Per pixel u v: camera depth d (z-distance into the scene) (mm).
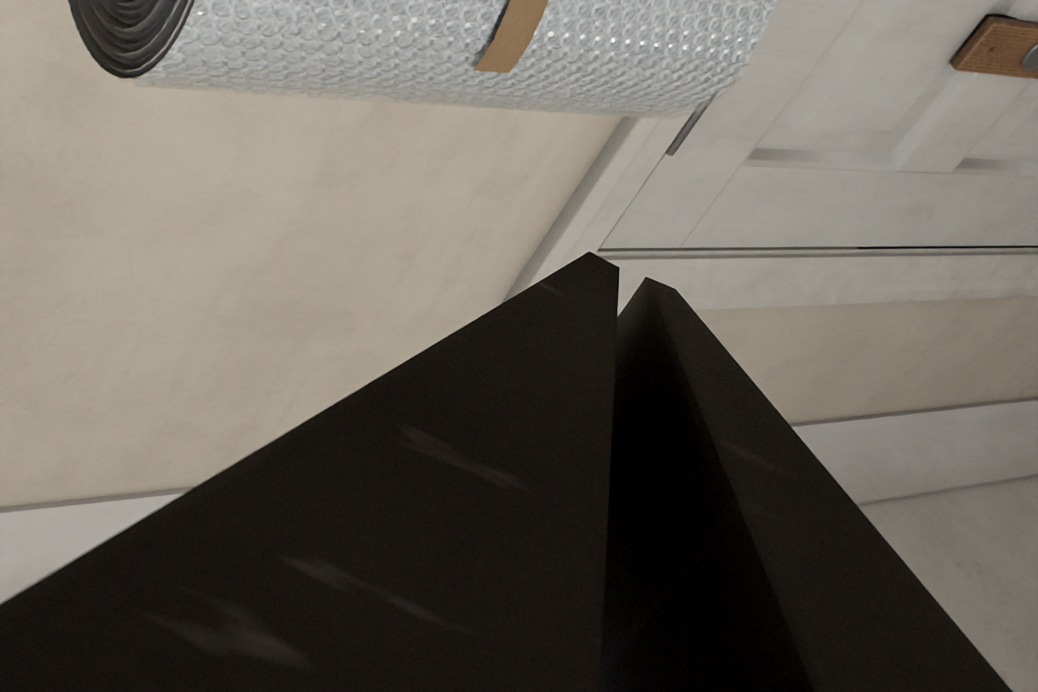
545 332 55
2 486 1347
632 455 60
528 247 1397
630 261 1479
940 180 1631
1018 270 1876
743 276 1590
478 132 1232
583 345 56
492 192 1306
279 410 1439
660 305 63
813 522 52
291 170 1173
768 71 1336
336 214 1239
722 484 52
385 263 1322
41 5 949
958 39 1432
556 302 58
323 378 1427
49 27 965
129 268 1184
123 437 1365
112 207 1121
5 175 1051
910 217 1670
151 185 1120
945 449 2219
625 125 1296
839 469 2082
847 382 1959
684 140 1366
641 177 1364
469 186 1285
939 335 1963
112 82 1024
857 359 1914
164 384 1327
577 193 1353
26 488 1365
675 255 1518
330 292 1322
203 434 1417
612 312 60
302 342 1365
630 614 55
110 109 1043
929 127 1535
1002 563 2137
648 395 60
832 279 1680
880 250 1699
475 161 1261
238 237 1210
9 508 1376
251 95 1090
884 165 1560
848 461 2093
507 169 1289
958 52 1454
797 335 1785
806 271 1642
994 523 2191
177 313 1255
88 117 1040
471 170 1269
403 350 1447
